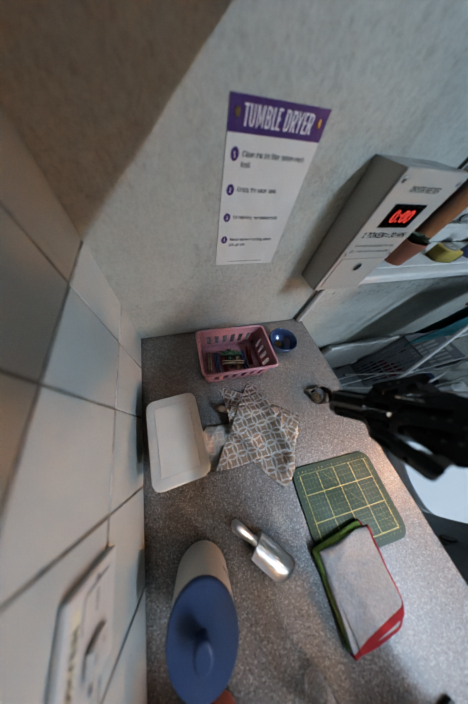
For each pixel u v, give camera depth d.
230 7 0.147
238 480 0.376
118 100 0.173
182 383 0.477
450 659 0.281
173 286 0.393
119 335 0.363
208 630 0.210
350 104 0.212
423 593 0.316
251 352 0.553
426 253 0.587
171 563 0.303
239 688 0.248
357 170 0.276
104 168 0.211
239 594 0.293
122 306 0.410
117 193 0.234
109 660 0.178
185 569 0.263
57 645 0.124
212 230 0.305
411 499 0.391
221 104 0.190
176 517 0.335
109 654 0.180
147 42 0.152
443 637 0.292
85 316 0.242
